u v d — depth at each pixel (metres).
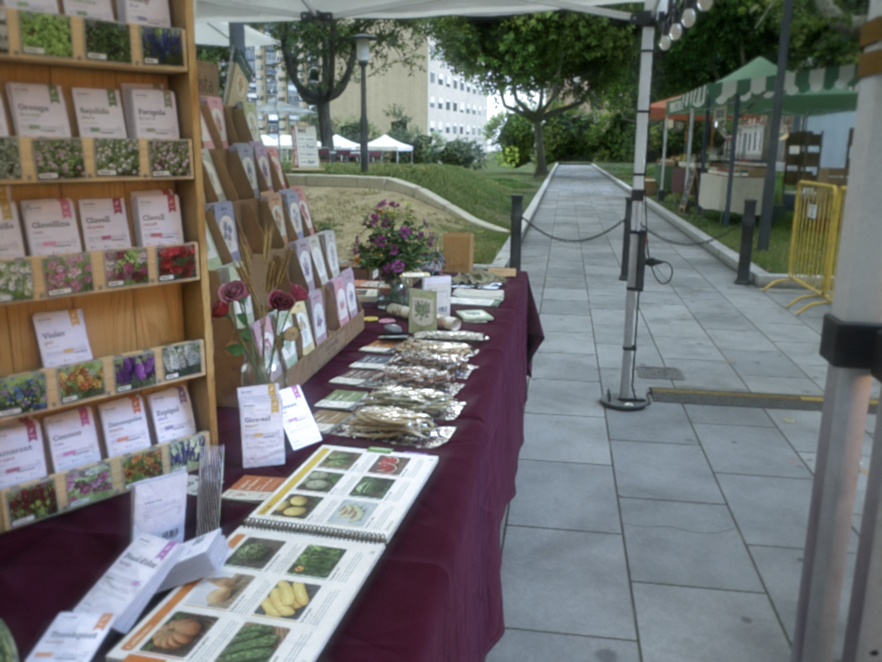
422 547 1.091
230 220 1.765
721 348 5.180
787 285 7.405
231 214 1.773
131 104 1.196
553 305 6.520
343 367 1.966
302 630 0.860
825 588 0.990
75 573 1.015
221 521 1.159
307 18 3.817
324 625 0.870
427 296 2.288
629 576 2.416
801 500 2.949
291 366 1.797
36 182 1.076
